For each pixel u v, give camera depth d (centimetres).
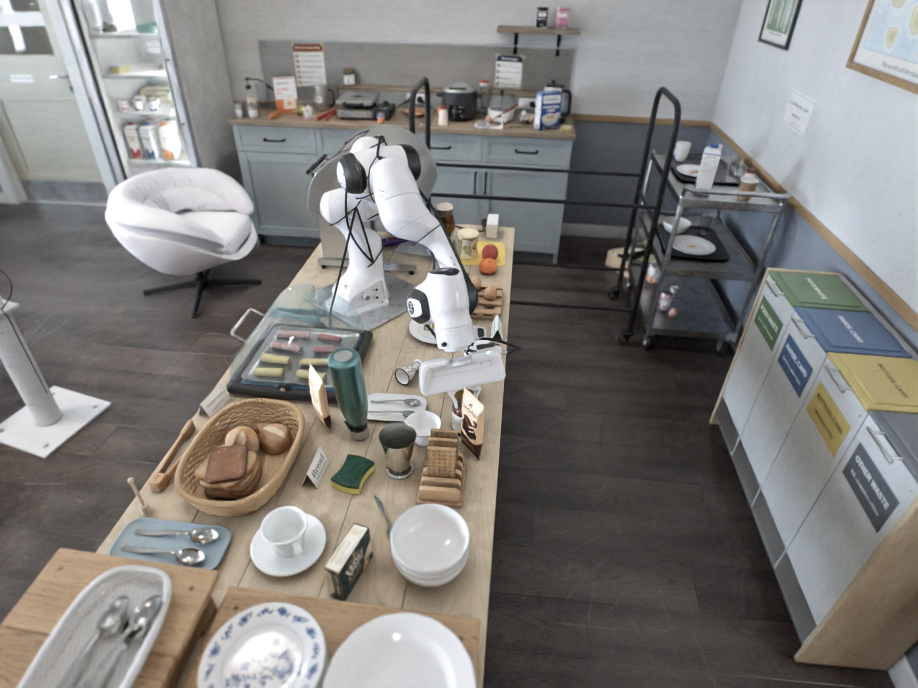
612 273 378.8
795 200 250.2
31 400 238.8
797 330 186.0
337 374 122.7
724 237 308.7
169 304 337.8
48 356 292.9
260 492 116.1
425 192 205.5
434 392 127.5
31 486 221.1
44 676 80.5
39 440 240.5
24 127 441.0
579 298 350.5
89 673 81.2
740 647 173.1
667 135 379.7
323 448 135.7
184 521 117.4
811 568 165.4
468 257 218.9
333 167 191.2
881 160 192.4
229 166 400.0
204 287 350.2
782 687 163.0
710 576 193.6
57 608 89.9
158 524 115.8
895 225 183.0
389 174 130.7
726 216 334.3
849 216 209.6
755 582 191.6
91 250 397.8
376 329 178.7
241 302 340.8
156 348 300.3
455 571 102.1
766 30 291.6
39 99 425.2
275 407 140.5
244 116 355.3
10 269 373.0
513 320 328.4
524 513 215.3
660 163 301.7
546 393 274.4
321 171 192.5
